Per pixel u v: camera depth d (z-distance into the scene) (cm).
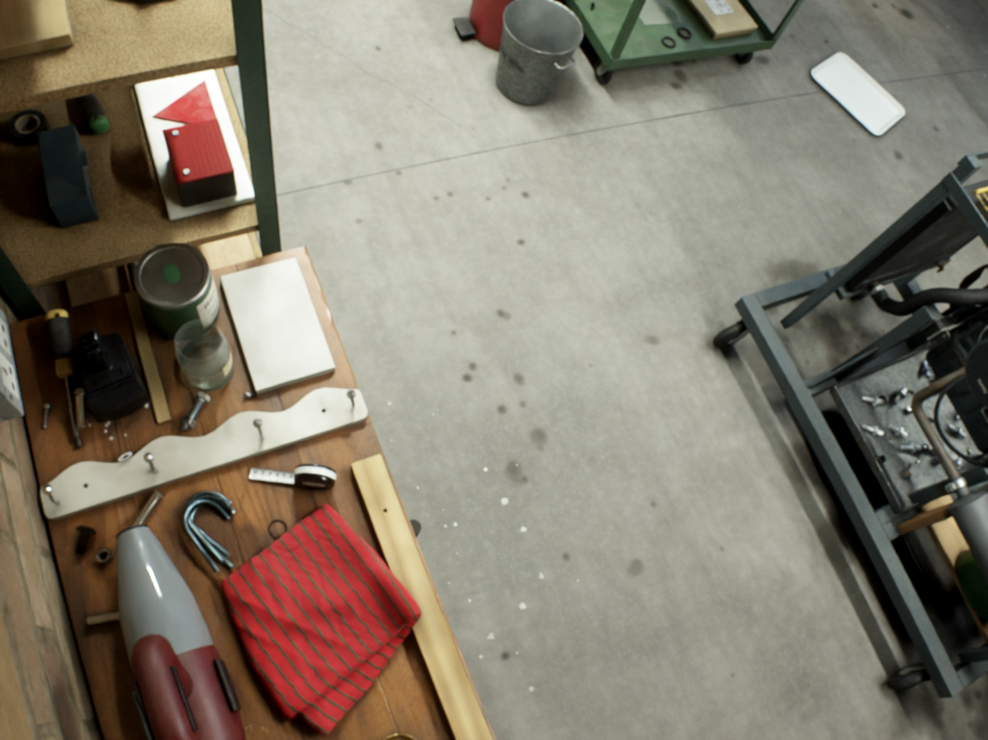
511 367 212.9
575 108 259.0
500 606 185.7
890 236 170.5
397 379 203.8
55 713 74.3
